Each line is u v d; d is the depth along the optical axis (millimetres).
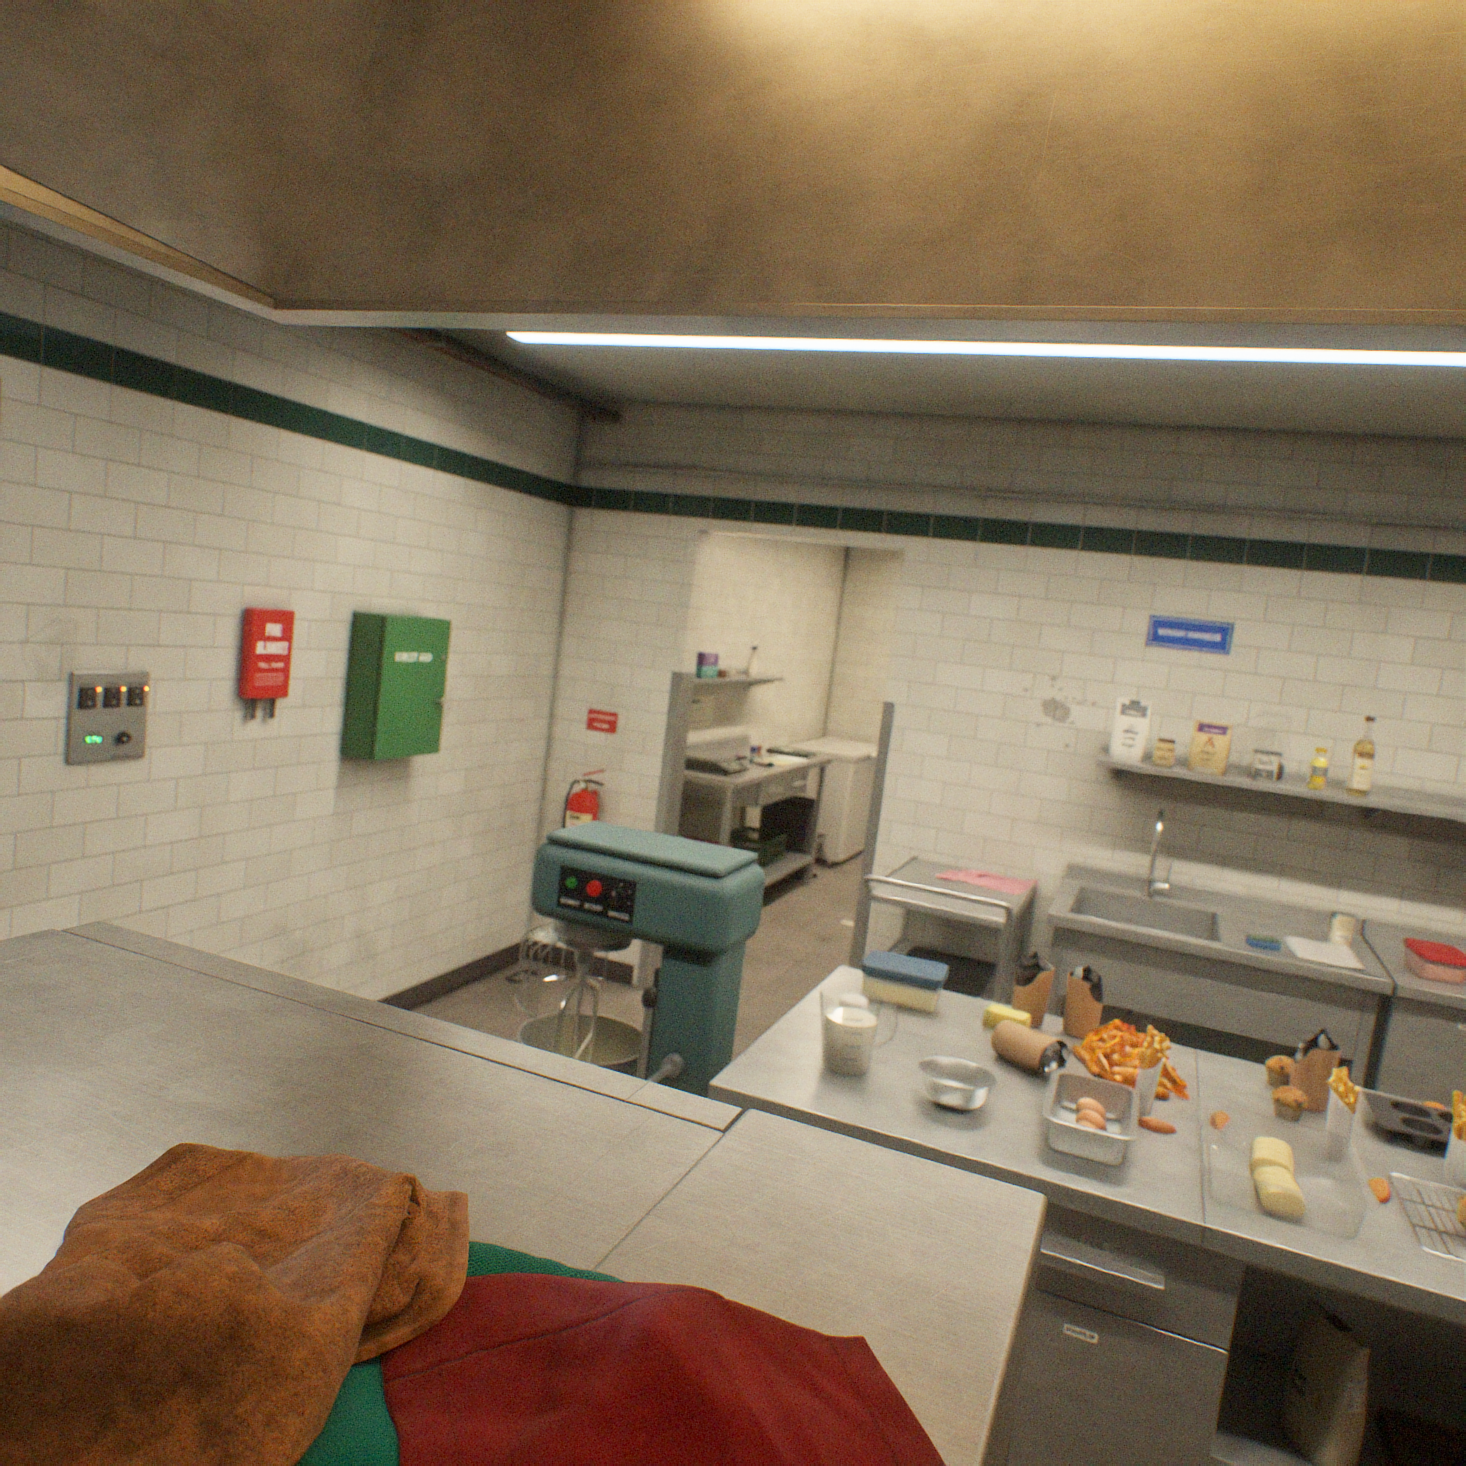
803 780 7196
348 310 1198
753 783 6247
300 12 1071
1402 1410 2056
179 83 1019
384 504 4041
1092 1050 2450
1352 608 4064
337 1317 438
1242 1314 2196
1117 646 4373
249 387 3402
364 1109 722
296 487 3638
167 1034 798
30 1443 404
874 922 4799
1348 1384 1850
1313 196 850
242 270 1179
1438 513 3949
